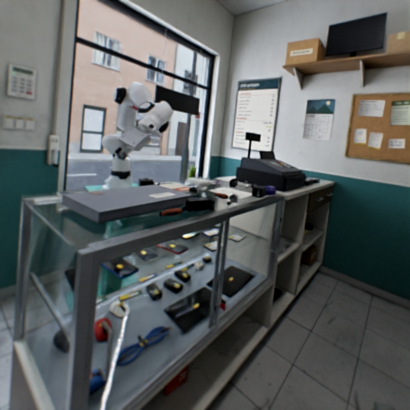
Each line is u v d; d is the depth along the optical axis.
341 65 2.071
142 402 0.661
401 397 1.153
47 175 1.608
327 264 2.246
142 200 0.778
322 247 2.259
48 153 1.565
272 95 2.644
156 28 2.268
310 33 2.410
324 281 2.119
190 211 0.820
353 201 2.126
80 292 0.492
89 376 0.534
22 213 0.776
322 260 2.271
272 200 1.201
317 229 2.267
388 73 1.994
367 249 2.050
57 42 1.569
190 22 2.452
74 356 0.497
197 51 2.742
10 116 1.418
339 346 1.417
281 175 1.395
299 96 2.462
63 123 1.649
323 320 1.623
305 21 2.445
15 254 1.518
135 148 1.016
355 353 1.380
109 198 0.758
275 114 2.608
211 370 1.074
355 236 2.109
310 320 1.608
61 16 1.548
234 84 2.985
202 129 2.954
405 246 1.891
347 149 2.153
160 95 2.309
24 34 1.433
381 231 1.992
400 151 1.919
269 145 2.650
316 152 2.339
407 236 1.885
